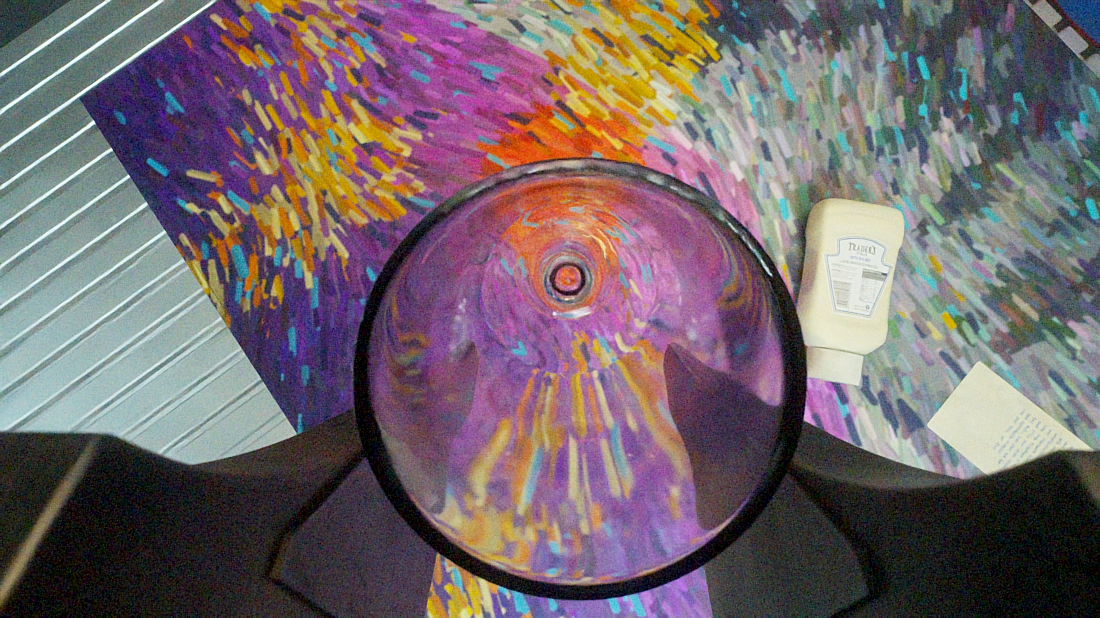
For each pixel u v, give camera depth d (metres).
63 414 0.534
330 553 0.074
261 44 0.571
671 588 0.488
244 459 0.076
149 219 0.554
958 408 0.495
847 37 0.543
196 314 0.540
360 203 0.545
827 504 0.070
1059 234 0.510
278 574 0.062
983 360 0.500
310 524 0.068
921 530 0.052
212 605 0.052
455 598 0.496
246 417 0.525
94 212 0.558
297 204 0.548
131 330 0.541
